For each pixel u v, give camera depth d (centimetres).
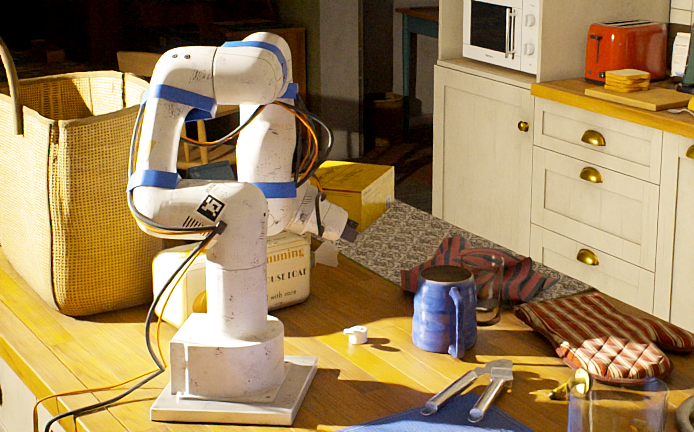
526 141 413.1
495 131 428.4
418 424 163.0
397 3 724.7
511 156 422.5
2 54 194.7
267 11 683.1
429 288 184.6
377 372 179.2
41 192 193.1
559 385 176.0
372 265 224.4
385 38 724.9
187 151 433.8
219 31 633.8
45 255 194.9
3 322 196.8
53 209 191.9
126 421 163.8
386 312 202.1
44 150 191.4
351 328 190.3
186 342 165.3
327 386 174.4
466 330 186.2
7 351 189.6
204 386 165.4
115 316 199.3
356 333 186.0
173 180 163.6
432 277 191.9
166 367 173.3
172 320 192.5
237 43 174.9
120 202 195.3
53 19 837.0
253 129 180.3
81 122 189.7
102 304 197.8
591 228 390.8
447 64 446.7
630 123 369.8
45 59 510.9
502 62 432.0
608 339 185.5
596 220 389.5
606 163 381.0
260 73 169.9
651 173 365.0
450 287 184.0
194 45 664.8
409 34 720.8
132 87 211.9
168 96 168.7
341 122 666.8
